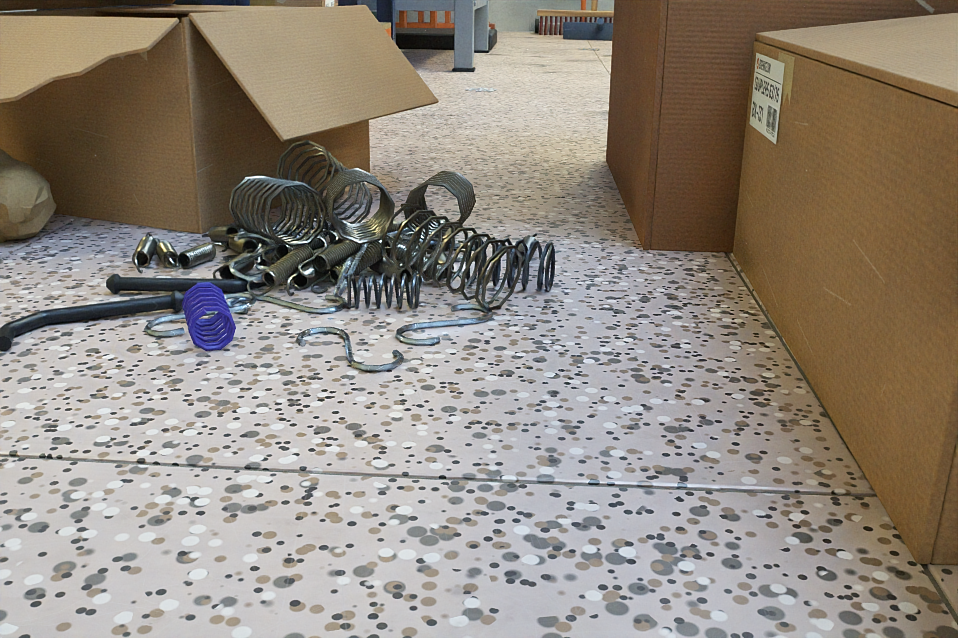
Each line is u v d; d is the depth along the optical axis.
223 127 0.846
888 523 0.406
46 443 0.464
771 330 0.630
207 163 0.834
